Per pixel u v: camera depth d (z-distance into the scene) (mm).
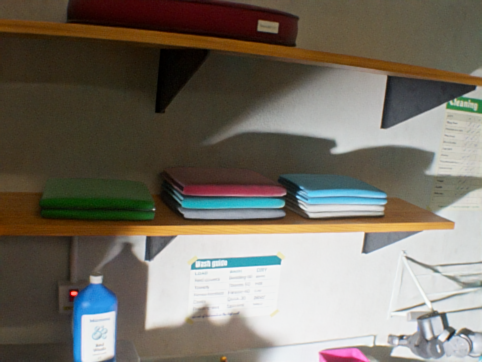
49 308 1514
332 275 1839
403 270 1950
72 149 1444
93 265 1535
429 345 1352
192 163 1574
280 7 1563
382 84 1744
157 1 1045
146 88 1479
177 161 1557
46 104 1393
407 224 1524
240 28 1108
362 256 1867
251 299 1744
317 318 1858
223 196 1351
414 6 1724
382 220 1525
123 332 1613
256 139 1629
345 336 1922
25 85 1362
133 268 1580
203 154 1580
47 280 1495
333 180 1578
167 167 1550
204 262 1656
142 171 1527
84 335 1320
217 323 1721
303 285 1805
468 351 1279
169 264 1618
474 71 1872
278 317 1799
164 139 1529
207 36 1112
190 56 1237
